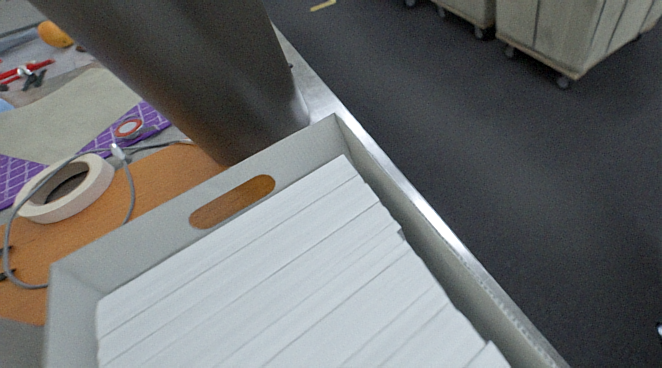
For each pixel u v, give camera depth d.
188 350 0.242
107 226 0.443
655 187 1.316
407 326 0.242
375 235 0.295
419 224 0.307
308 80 0.644
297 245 0.293
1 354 0.272
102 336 0.252
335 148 0.405
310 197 0.327
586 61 1.544
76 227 0.445
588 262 1.134
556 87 1.776
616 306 1.035
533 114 1.647
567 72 1.608
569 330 0.999
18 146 0.566
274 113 0.457
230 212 0.445
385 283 0.267
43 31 0.766
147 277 0.283
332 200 0.323
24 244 0.432
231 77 0.375
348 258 0.282
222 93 0.379
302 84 0.636
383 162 0.490
